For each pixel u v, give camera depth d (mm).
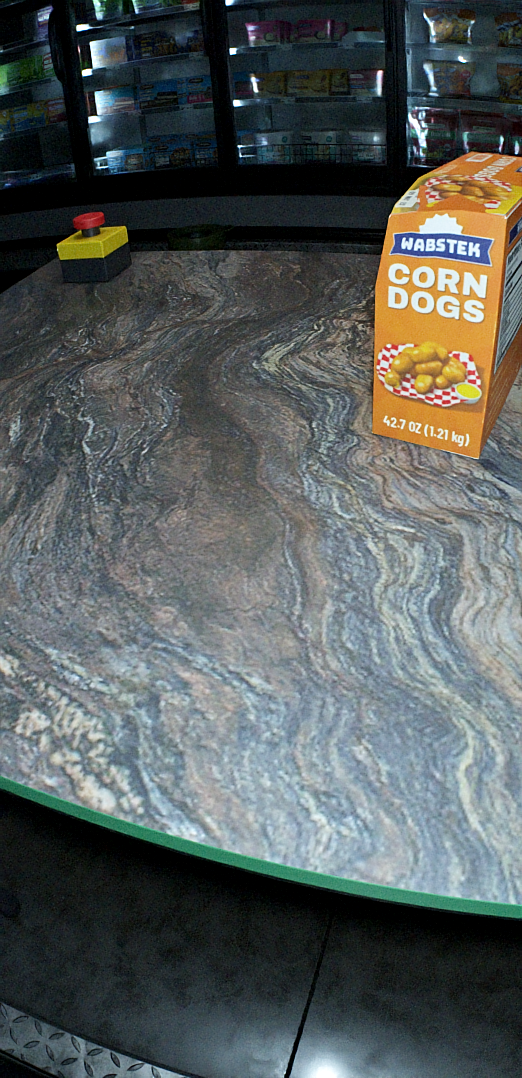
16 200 3060
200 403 502
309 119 3129
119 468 441
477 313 359
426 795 247
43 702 295
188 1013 755
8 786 271
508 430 447
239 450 447
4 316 707
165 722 284
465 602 327
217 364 553
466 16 2154
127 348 595
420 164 2656
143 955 829
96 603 344
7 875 929
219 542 376
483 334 365
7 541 389
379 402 432
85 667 310
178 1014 753
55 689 301
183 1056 699
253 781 259
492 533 366
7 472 449
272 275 726
